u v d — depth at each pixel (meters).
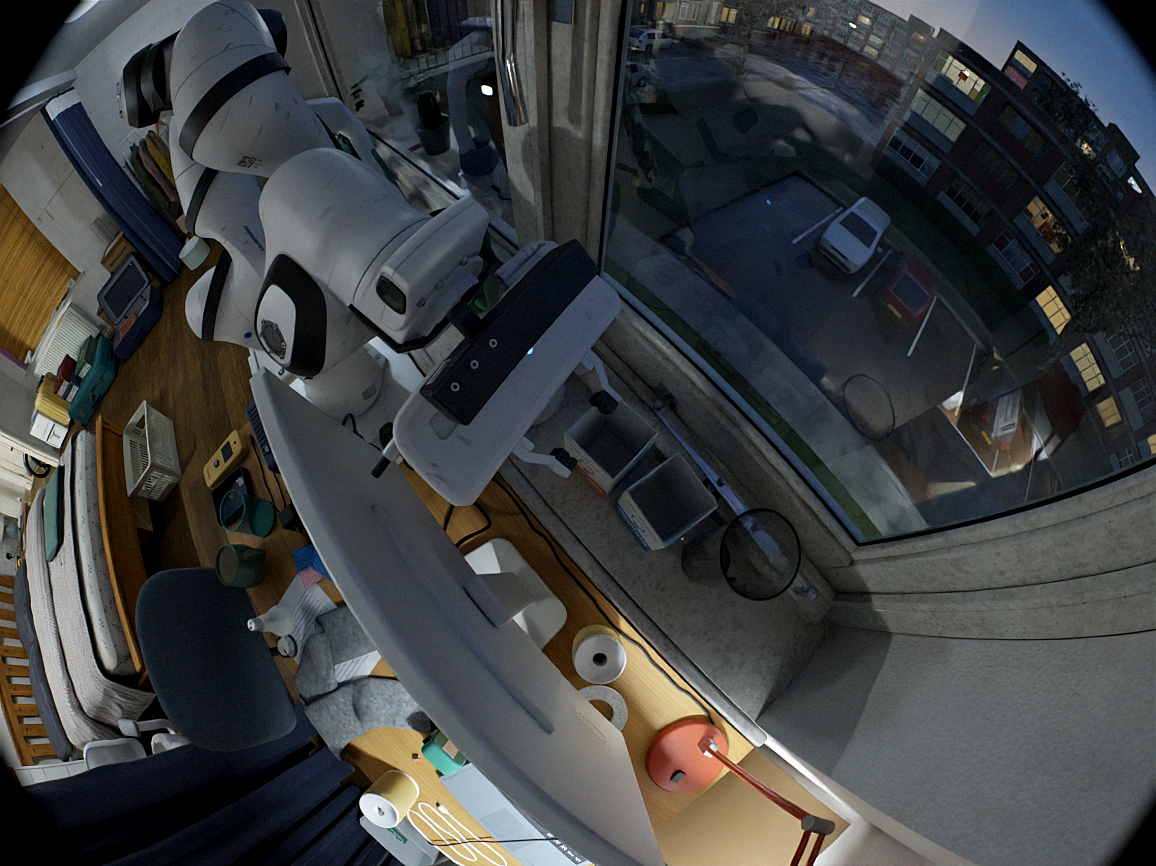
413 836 0.717
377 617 0.198
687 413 0.424
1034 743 0.070
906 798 0.126
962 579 0.199
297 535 0.592
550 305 0.202
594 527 0.437
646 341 0.405
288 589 0.555
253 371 0.776
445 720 0.180
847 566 0.338
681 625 0.403
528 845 0.418
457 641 0.269
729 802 0.494
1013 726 0.096
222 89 0.107
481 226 0.181
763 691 0.376
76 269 0.919
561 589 0.600
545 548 0.621
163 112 0.111
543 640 0.558
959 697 0.161
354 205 0.180
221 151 0.150
